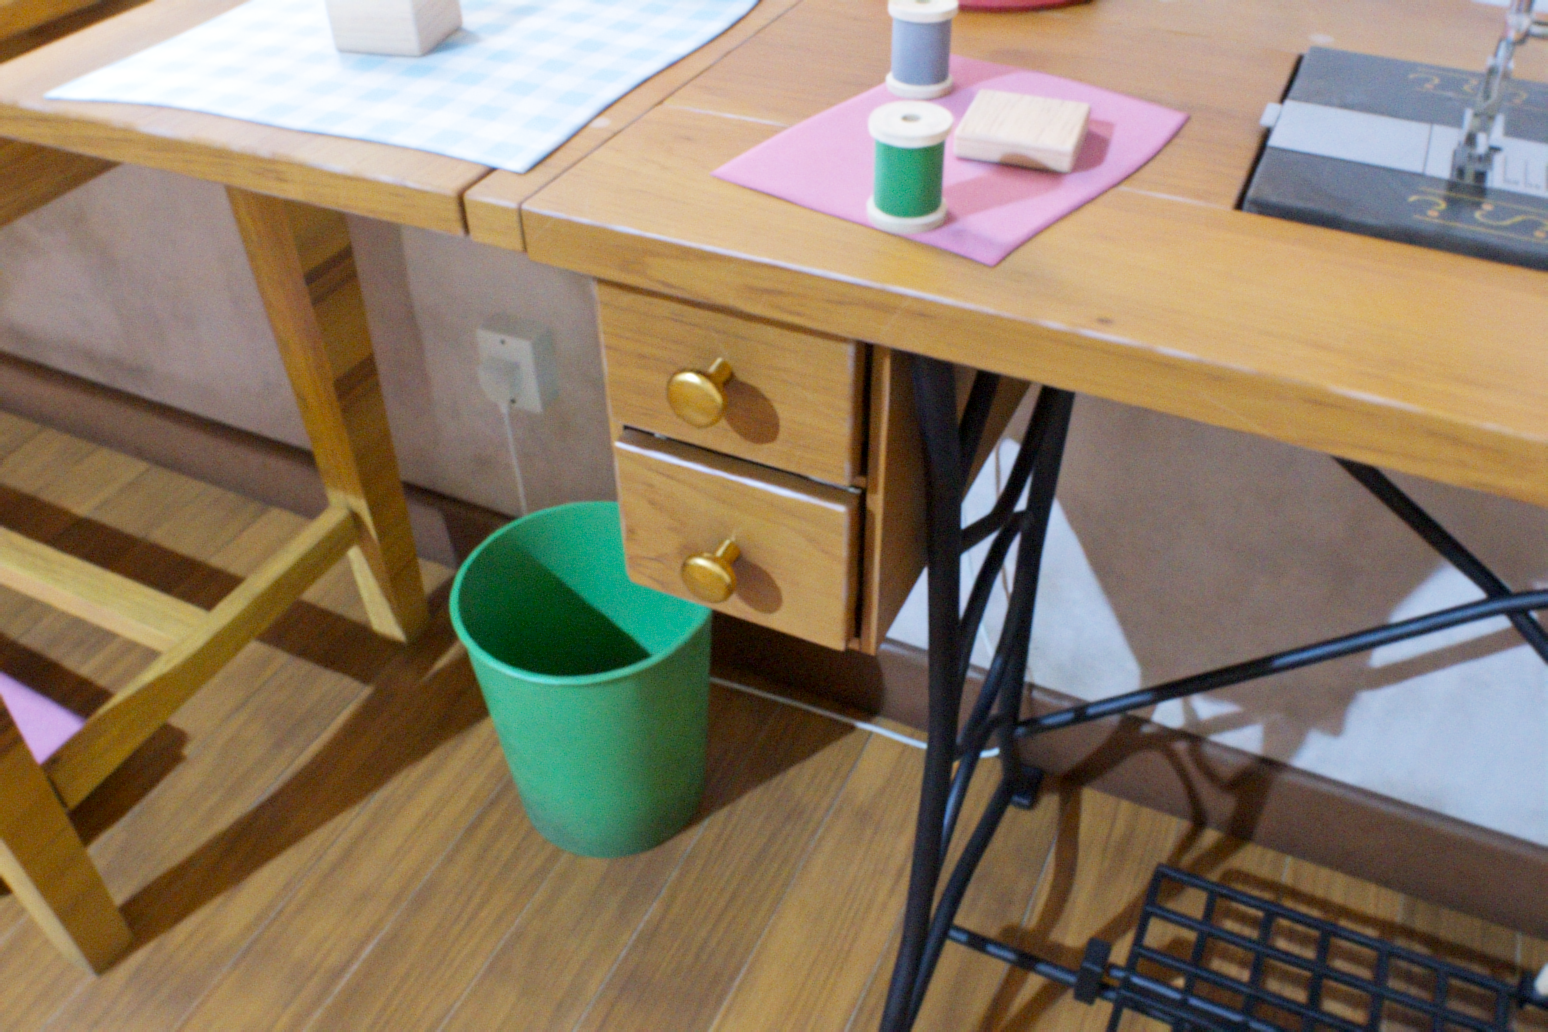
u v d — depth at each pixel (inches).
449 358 50.30
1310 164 19.79
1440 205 18.72
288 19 26.17
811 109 22.05
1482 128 20.87
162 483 62.93
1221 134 21.14
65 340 62.03
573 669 49.08
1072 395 31.93
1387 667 39.65
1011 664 37.19
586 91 22.67
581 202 19.44
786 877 45.23
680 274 18.84
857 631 24.42
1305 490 37.27
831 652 49.84
